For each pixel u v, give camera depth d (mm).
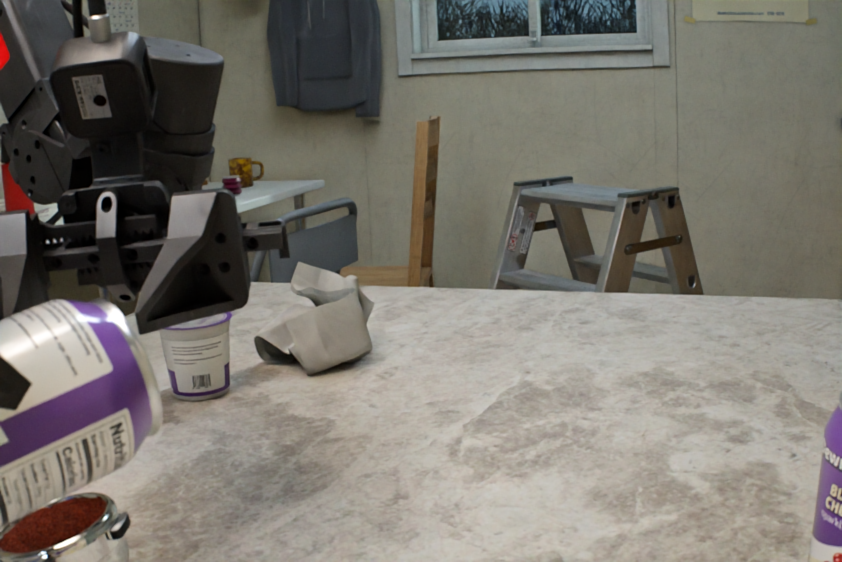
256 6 3548
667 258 2253
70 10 618
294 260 1987
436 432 664
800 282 3084
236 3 3574
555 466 594
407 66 3384
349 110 3514
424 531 514
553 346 862
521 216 2442
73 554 377
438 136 2841
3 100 533
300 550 497
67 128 427
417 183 2508
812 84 2922
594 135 3222
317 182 3018
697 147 3107
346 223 2179
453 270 3517
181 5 3514
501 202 3393
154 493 574
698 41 3023
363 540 506
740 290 3164
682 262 2268
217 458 630
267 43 3568
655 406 690
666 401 699
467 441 644
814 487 529
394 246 3577
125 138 438
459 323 961
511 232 2430
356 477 592
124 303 3249
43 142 502
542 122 3275
